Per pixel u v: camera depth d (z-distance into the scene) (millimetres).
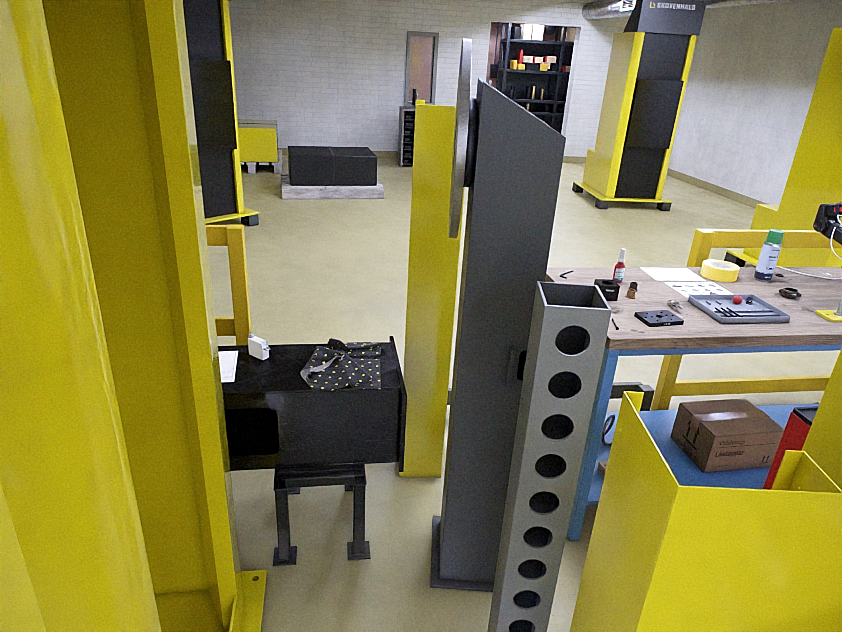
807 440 1218
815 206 4562
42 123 588
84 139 1312
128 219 1397
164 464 1693
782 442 1621
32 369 623
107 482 745
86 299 689
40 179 582
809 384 3084
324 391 1838
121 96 1287
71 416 672
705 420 2360
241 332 2435
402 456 1936
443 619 1882
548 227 1494
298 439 1909
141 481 1706
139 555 865
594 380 1251
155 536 1795
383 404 1900
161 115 1175
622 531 927
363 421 1917
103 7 1214
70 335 645
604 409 1977
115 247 1419
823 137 4473
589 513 2356
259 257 4958
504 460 1797
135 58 1261
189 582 1890
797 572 803
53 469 673
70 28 1221
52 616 726
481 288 1570
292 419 1874
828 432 1155
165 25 1111
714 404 2478
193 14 4837
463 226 6165
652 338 1825
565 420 1453
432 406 2359
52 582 712
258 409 2199
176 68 1144
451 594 1971
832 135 4396
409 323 2207
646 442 852
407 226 6057
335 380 1895
